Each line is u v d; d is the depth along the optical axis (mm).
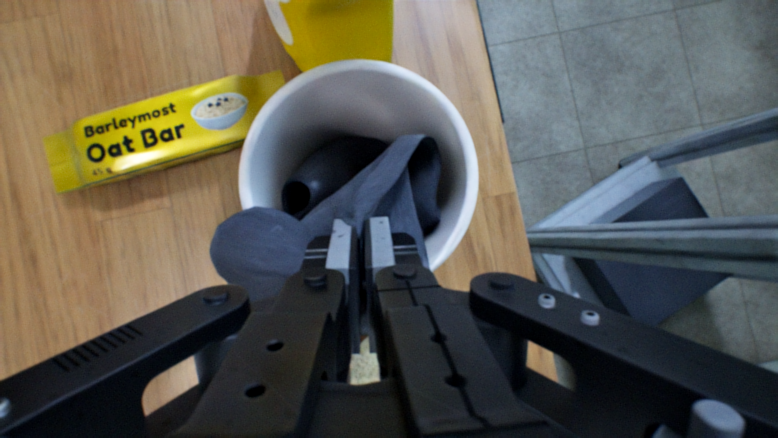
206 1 247
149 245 240
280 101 155
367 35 189
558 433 55
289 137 177
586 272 974
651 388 63
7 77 244
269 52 245
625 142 1166
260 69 245
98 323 238
